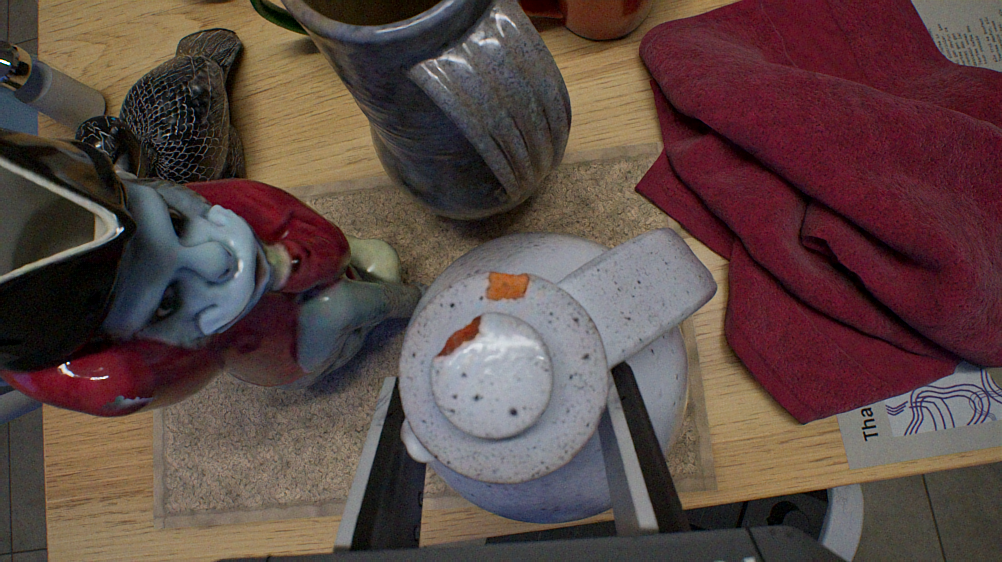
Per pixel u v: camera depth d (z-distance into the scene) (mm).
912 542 982
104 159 173
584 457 207
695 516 860
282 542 380
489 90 195
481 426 100
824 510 819
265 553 380
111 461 405
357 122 422
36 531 1200
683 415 252
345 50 189
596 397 113
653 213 378
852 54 377
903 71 369
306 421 387
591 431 113
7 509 1217
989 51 369
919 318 307
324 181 418
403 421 133
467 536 365
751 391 356
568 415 111
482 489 229
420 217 399
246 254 204
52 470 410
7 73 373
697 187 362
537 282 118
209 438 394
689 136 371
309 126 426
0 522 1214
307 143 424
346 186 410
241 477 386
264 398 393
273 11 388
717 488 346
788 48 383
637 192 382
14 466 1230
